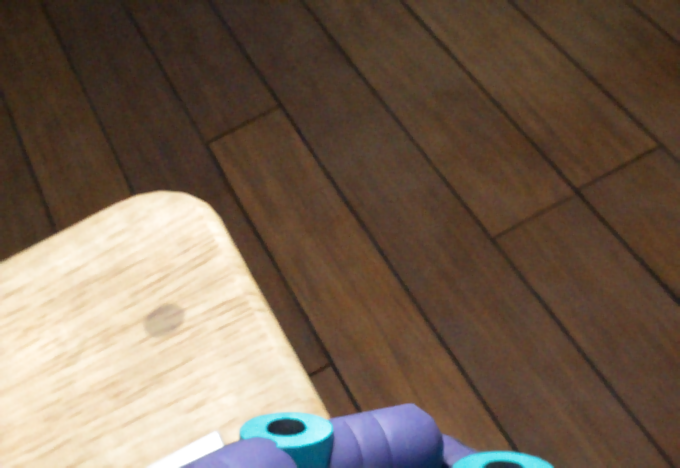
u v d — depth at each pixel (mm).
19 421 410
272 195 1604
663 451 1209
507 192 1492
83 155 1768
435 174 1546
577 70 1599
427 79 1669
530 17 1694
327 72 1738
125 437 393
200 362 405
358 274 1472
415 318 1404
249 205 1603
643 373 1273
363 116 1656
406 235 1492
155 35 1914
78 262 453
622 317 1326
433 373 1347
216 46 1851
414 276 1446
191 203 458
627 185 1447
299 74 1752
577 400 1274
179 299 427
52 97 1883
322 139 1648
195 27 1899
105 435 396
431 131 1600
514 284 1397
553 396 1285
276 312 1469
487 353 1345
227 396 393
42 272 455
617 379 1277
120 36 1939
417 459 195
